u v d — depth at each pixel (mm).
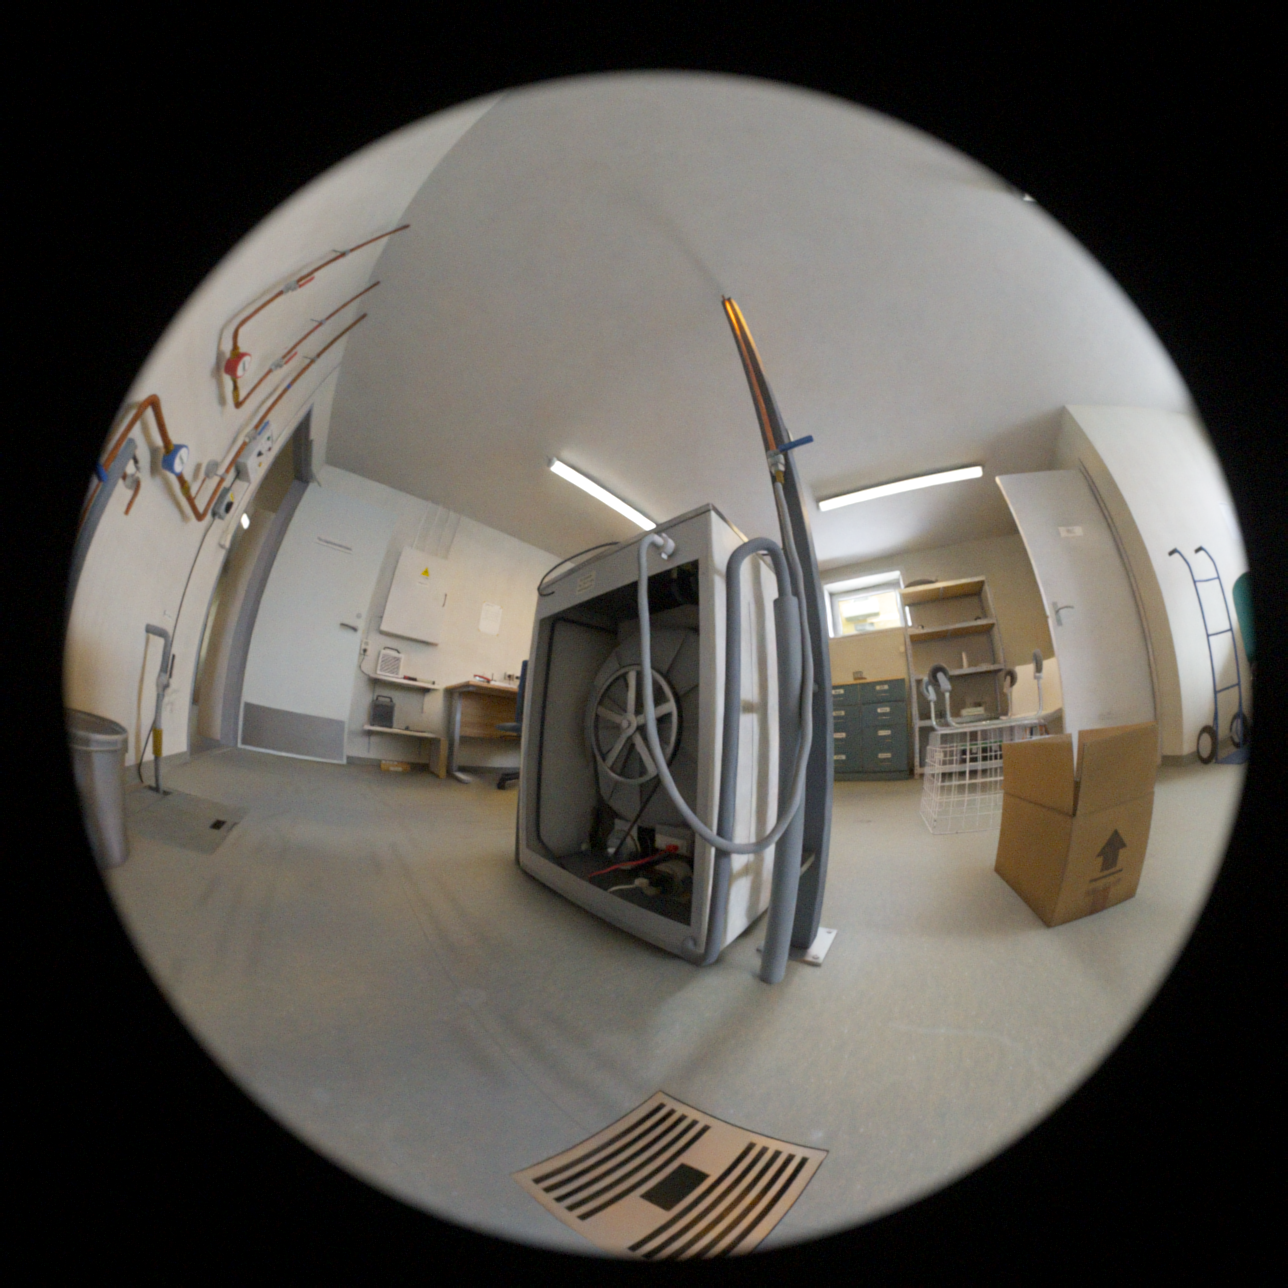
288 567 1388
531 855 759
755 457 2129
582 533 3217
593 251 711
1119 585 653
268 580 1255
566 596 846
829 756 528
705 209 483
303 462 1230
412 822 1008
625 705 878
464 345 1119
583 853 920
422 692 2392
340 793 1063
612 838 777
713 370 1444
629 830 720
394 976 252
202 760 529
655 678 829
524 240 582
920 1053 123
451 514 2674
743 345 795
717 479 2409
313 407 893
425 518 2464
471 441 1888
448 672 2599
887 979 296
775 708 699
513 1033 228
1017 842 418
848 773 2747
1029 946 186
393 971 261
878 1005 245
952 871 595
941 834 906
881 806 1568
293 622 1445
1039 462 1190
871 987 291
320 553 1602
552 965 406
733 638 459
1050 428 859
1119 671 660
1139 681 525
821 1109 99
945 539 2611
